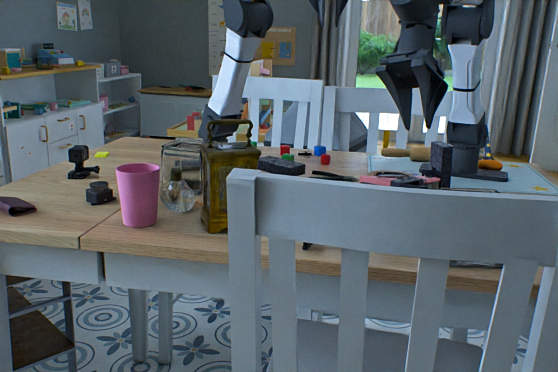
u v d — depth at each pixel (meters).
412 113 1.679
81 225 0.948
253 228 0.664
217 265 0.925
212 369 1.795
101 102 4.730
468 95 1.217
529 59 4.856
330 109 1.695
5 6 3.907
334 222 0.633
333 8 5.110
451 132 1.291
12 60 3.661
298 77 5.385
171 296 1.772
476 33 1.120
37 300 2.213
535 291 0.780
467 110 1.238
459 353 1.122
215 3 5.345
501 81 4.925
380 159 1.486
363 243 0.629
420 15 0.875
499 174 1.315
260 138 3.051
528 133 5.028
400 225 0.613
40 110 3.773
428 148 1.460
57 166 1.329
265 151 1.557
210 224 0.920
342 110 1.704
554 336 0.631
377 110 1.697
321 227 0.640
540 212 0.589
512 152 5.112
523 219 0.593
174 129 3.139
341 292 0.671
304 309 1.403
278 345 0.724
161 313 1.768
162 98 5.216
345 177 1.268
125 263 0.958
